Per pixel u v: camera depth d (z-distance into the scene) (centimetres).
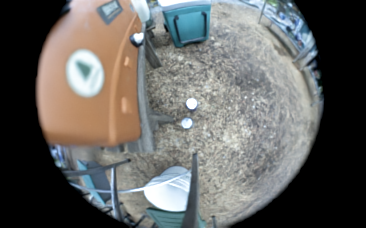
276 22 49.6
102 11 8.6
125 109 14.6
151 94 66.2
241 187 25.6
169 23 52.3
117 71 15.0
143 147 18.0
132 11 26.7
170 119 48.4
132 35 23.1
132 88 20.2
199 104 57.3
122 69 17.4
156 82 69.3
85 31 6.0
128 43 22.0
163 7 39.7
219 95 57.0
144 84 25.6
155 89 67.1
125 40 19.8
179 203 19.4
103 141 7.9
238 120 48.2
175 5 39.5
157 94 65.3
